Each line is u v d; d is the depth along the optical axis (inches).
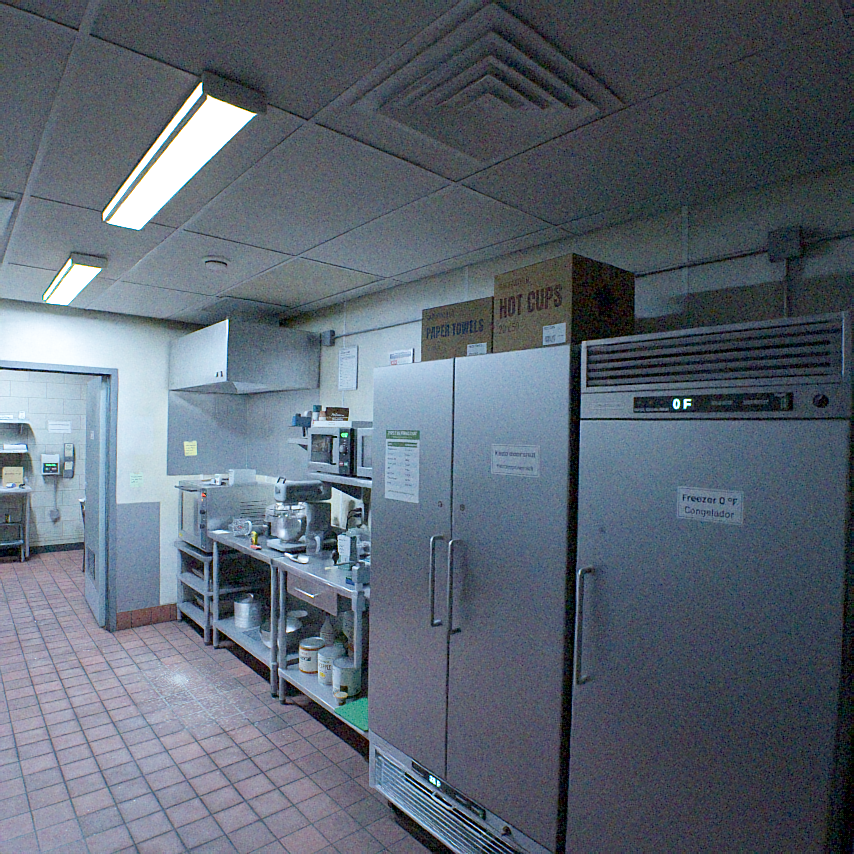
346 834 88.56
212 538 162.03
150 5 45.43
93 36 48.77
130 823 88.32
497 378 73.32
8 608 191.67
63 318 165.02
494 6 45.08
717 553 52.15
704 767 52.34
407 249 110.97
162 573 185.57
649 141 66.94
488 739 73.48
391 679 89.31
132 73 54.75
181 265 123.22
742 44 48.73
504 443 72.28
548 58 51.60
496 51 50.84
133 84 56.63
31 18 45.92
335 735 119.19
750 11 44.57
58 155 71.75
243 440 204.08
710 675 52.28
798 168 71.52
